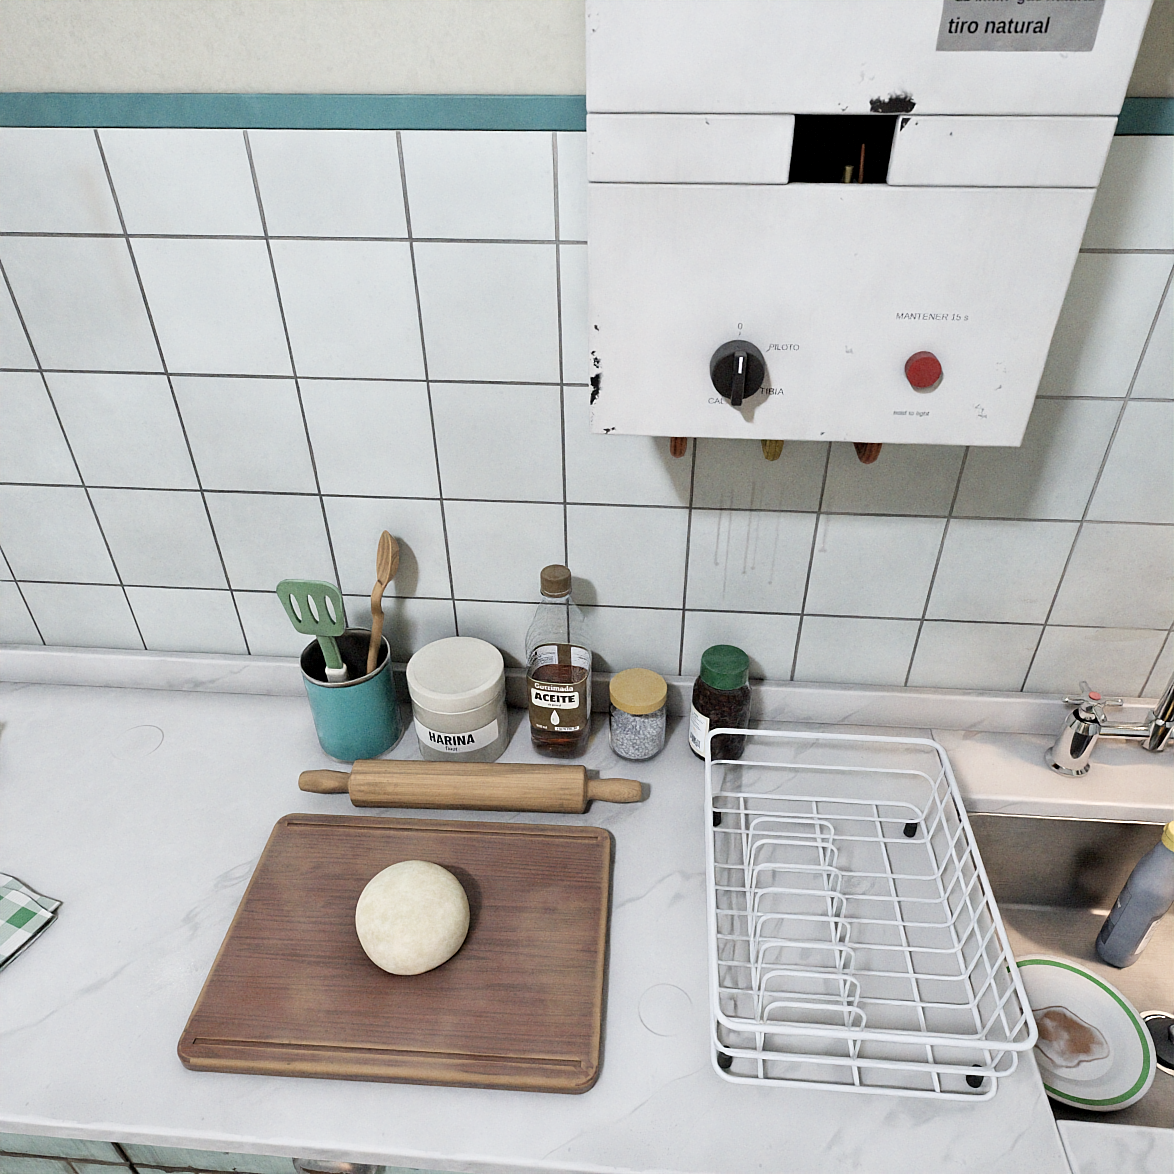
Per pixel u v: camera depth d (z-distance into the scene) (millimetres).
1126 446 978
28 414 1063
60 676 1287
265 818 1095
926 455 1003
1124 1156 783
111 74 852
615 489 1059
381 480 1077
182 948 952
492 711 1122
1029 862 1173
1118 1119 993
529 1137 799
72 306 981
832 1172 774
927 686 1194
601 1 588
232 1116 814
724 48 598
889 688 1192
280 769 1161
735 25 590
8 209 925
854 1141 794
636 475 1046
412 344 975
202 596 1204
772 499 1050
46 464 1102
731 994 907
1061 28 577
